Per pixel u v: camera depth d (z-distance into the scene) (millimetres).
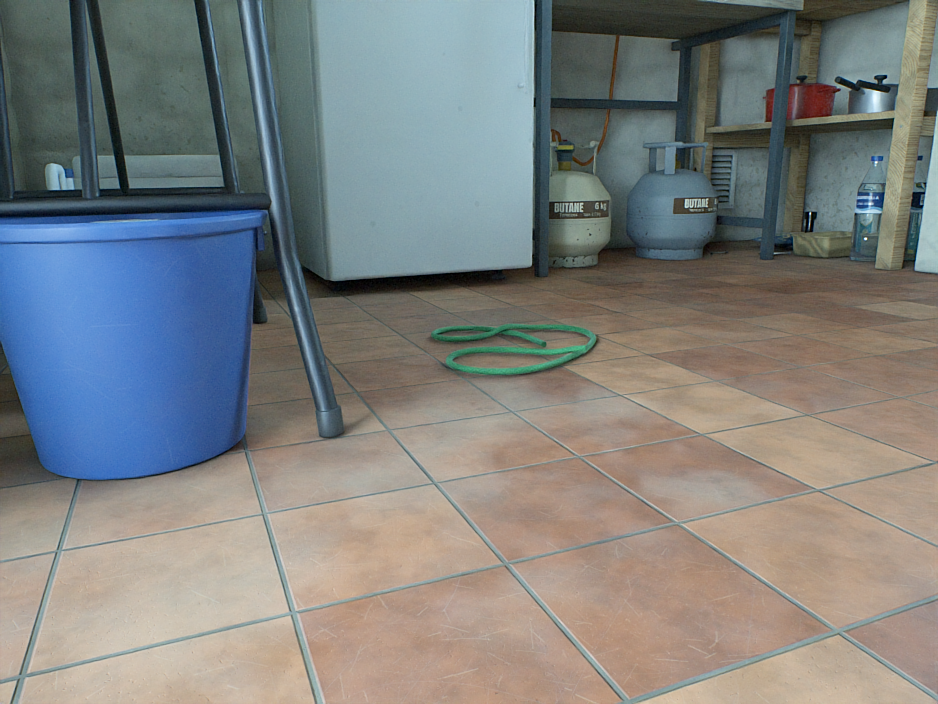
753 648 441
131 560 552
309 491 669
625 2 1985
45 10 1880
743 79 2774
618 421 846
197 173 1710
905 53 1919
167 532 596
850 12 2619
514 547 564
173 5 1989
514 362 1114
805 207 2961
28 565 547
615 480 685
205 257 679
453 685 412
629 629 461
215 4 2032
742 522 598
